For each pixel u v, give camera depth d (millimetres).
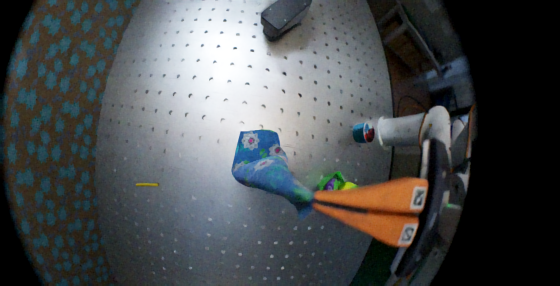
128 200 383
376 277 456
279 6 323
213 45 403
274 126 394
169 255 376
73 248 190
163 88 398
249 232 381
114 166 387
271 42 404
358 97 399
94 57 302
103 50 334
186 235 380
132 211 381
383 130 367
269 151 386
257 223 383
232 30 406
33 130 100
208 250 378
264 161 266
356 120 395
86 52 259
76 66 235
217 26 407
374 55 408
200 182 387
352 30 412
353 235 378
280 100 397
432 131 143
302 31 407
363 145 392
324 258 375
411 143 243
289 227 382
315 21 410
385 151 391
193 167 389
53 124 182
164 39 405
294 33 407
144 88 398
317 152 391
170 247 377
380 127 384
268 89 398
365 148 392
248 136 384
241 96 397
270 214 384
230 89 398
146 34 407
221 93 397
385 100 400
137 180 386
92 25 237
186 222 382
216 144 391
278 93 397
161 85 398
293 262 376
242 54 402
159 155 390
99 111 389
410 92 1267
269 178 198
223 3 411
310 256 376
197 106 396
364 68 404
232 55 402
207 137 392
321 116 395
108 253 369
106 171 386
